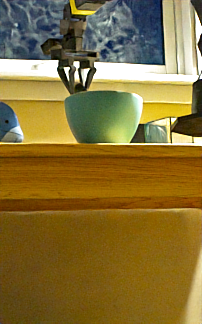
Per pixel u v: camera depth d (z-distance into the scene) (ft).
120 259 5.288
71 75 4.544
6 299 5.022
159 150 3.828
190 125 3.289
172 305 5.316
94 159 3.847
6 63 5.645
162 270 5.352
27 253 5.125
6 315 5.000
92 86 5.466
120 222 5.346
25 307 5.044
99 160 3.853
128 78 5.460
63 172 3.789
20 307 5.035
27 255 5.122
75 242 5.229
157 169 3.927
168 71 5.985
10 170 3.720
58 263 5.166
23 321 5.021
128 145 3.789
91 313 5.152
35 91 5.343
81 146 3.722
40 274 5.117
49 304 5.090
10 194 3.694
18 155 3.669
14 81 5.318
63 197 3.763
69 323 5.098
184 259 5.413
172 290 5.340
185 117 3.150
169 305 5.310
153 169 3.921
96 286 5.202
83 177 3.811
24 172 3.736
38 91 5.349
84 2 4.321
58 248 5.188
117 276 5.256
